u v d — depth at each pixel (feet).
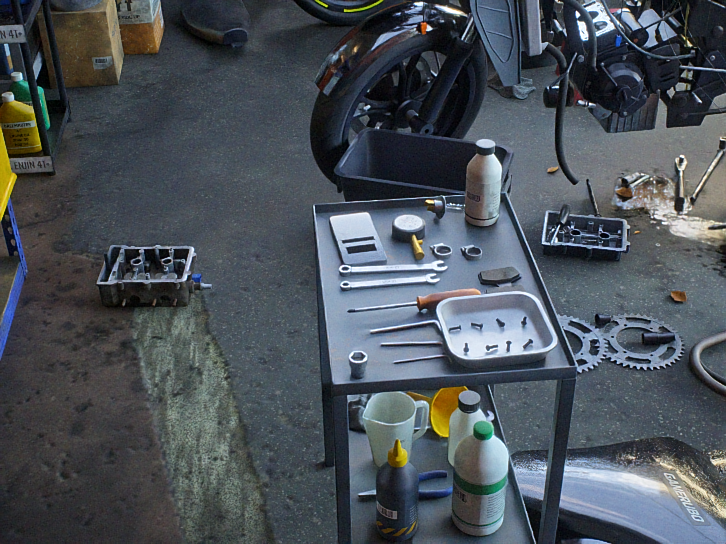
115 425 7.614
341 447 5.005
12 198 10.320
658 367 8.023
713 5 9.116
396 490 5.529
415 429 6.468
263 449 7.389
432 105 9.351
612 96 9.458
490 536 5.783
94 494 7.060
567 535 6.548
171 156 10.981
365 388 4.806
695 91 9.543
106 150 11.115
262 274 9.167
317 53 13.153
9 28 9.752
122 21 12.977
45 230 9.822
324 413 6.945
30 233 9.783
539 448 7.349
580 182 10.394
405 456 5.509
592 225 9.542
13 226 8.865
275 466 7.247
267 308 8.756
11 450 7.419
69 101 12.122
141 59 13.090
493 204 5.896
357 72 8.832
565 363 4.965
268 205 10.129
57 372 8.117
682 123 9.807
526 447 7.359
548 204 10.058
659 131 11.263
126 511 6.930
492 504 5.640
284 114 11.751
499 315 5.267
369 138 9.497
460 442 5.633
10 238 9.037
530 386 7.891
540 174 10.538
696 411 7.634
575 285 8.954
